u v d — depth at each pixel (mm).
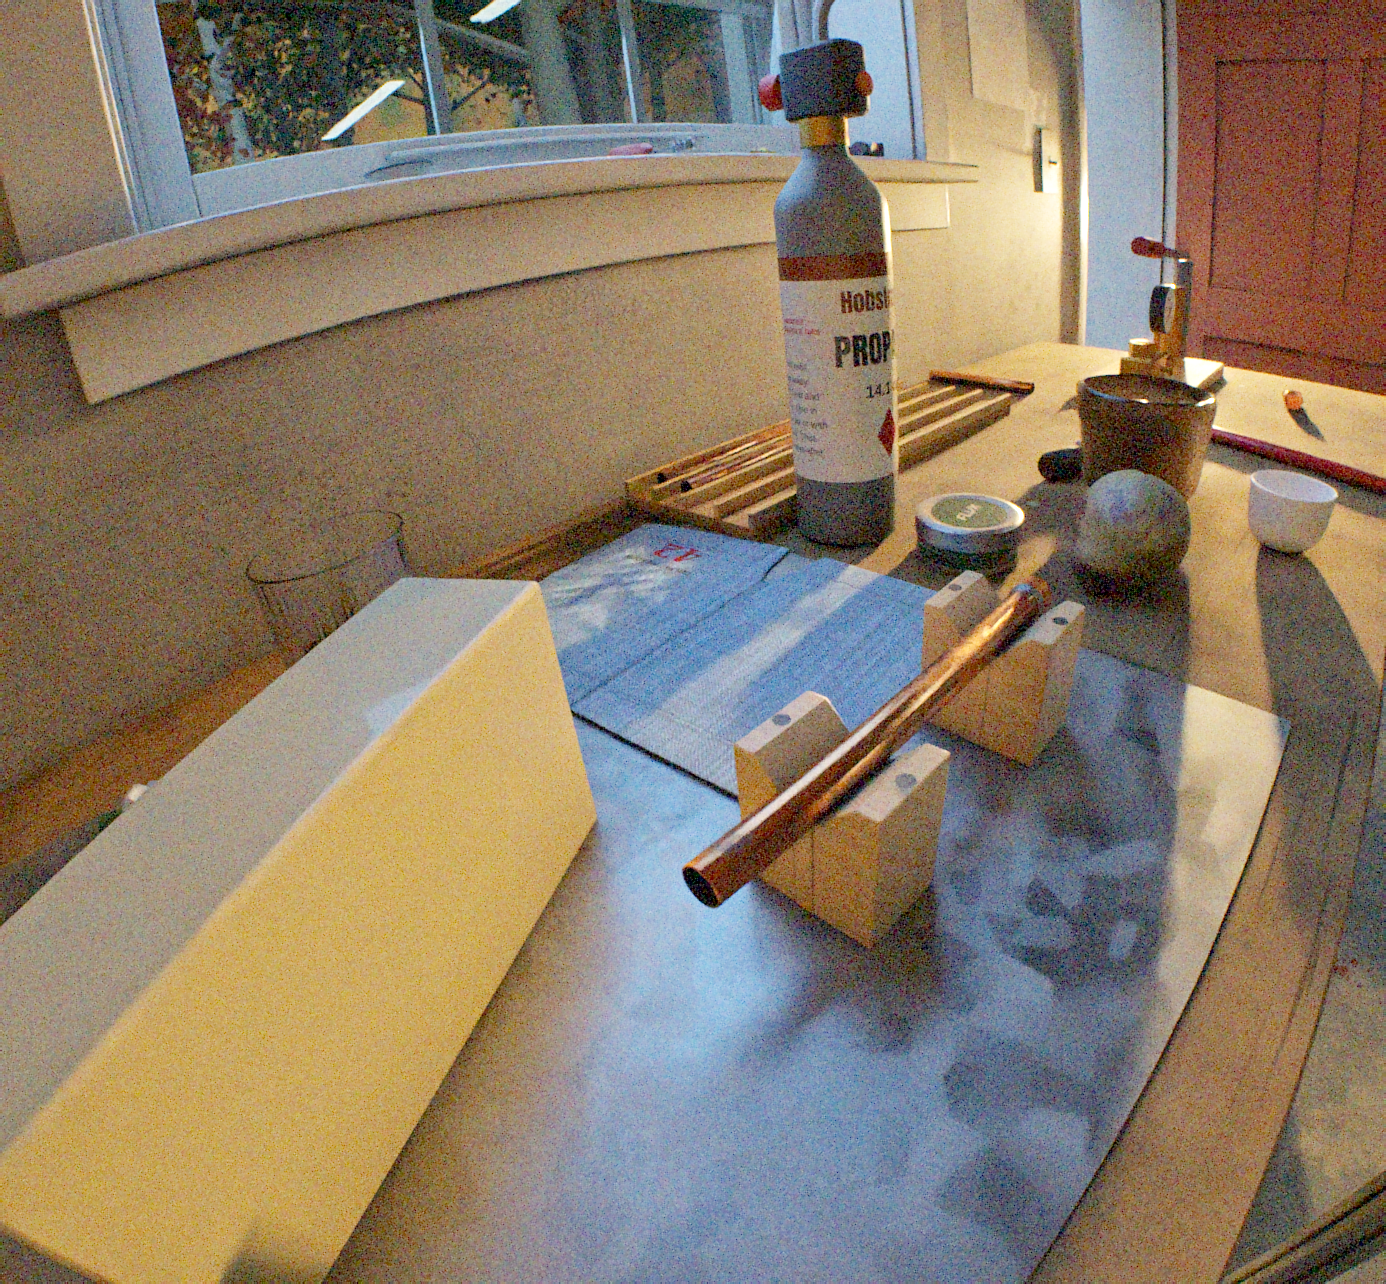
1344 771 258
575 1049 218
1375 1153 671
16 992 115
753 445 680
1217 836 246
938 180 795
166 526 427
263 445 457
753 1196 171
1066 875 248
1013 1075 188
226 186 484
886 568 481
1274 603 380
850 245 408
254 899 143
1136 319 1908
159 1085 116
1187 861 240
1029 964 220
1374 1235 372
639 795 322
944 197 860
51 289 301
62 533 381
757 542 531
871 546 513
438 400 535
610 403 642
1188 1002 194
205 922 133
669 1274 154
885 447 480
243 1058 137
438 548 576
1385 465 555
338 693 206
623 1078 208
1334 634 343
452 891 214
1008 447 672
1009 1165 165
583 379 615
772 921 254
